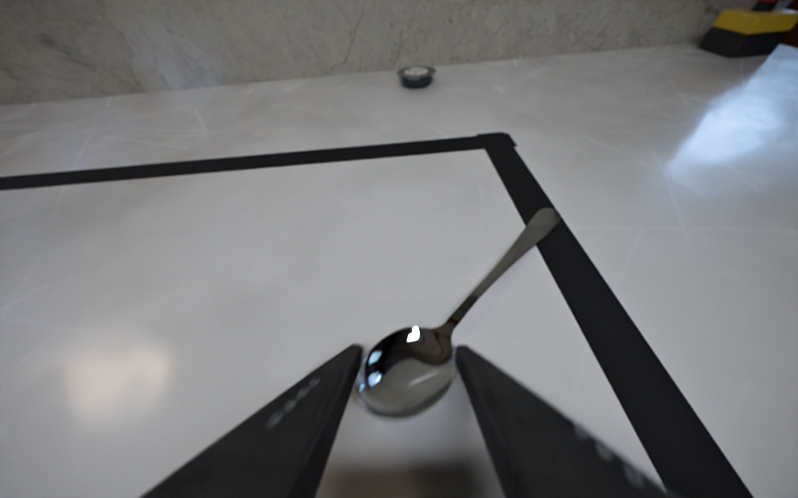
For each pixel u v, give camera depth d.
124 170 0.331
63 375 0.167
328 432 0.090
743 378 0.143
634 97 0.379
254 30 0.471
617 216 0.228
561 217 0.231
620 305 0.174
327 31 0.477
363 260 0.213
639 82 0.413
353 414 0.143
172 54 0.488
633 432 0.131
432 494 0.121
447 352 0.157
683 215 0.224
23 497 0.129
